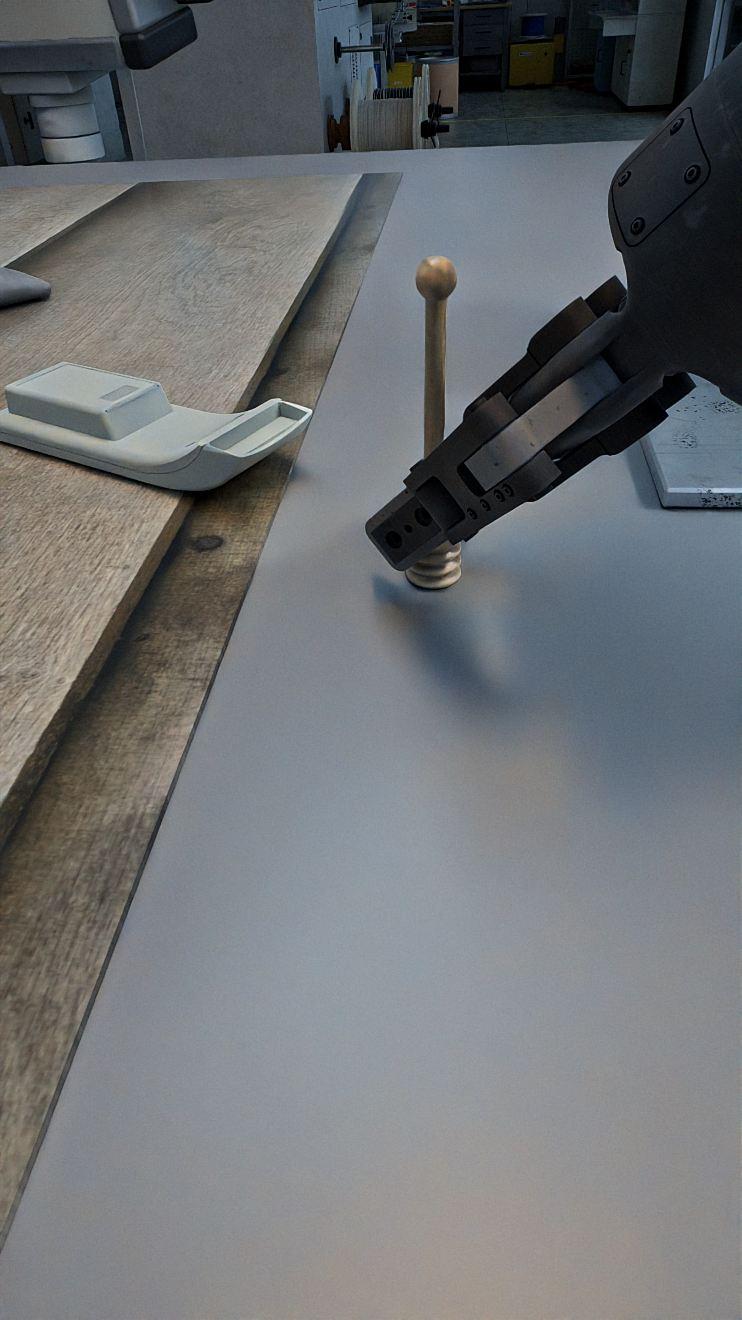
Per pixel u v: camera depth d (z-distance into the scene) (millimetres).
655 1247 146
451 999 184
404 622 292
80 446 385
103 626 294
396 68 7827
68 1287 146
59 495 373
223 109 3691
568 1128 162
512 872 209
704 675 262
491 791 230
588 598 297
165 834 224
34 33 1312
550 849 214
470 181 901
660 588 300
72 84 1367
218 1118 167
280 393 453
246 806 230
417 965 190
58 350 527
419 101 3703
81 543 339
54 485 381
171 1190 157
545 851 213
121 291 624
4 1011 184
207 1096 170
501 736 246
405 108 3718
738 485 336
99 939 196
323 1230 151
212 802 232
